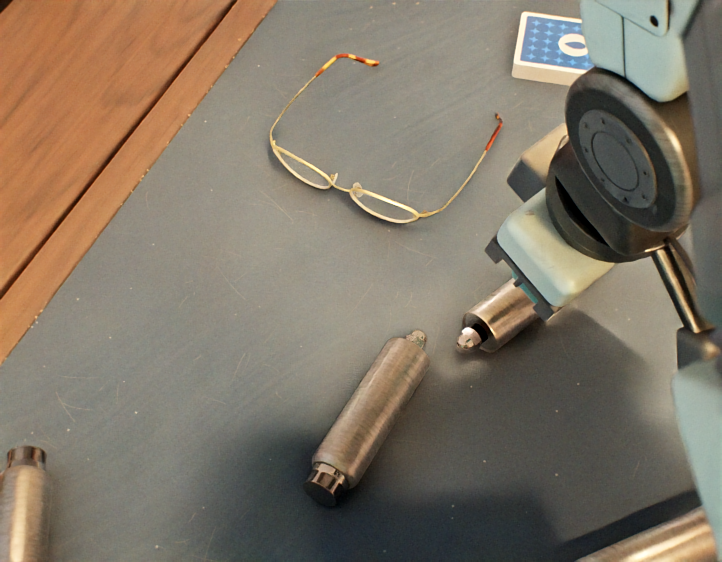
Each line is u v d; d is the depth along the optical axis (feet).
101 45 2.912
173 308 2.399
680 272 1.698
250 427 2.224
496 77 2.872
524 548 2.079
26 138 2.700
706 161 0.639
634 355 2.351
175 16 2.991
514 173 1.893
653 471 2.184
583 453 2.205
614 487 2.161
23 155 2.665
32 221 2.539
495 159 2.693
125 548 2.061
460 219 2.573
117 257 2.481
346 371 2.310
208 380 2.289
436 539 2.086
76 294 2.416
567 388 2.297
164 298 2.415
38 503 2.024
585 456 2.201
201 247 2.504
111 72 2.850
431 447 2.205
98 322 2.372
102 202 2.579
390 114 2.780
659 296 2.449
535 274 1.799
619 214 1.564
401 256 2.501
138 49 2.906
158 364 2.310
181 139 2.710
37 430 2.209
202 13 3.001
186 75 2.849
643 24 1.276
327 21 2.993
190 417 2.235
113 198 2.587
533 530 2.102
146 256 2.485
